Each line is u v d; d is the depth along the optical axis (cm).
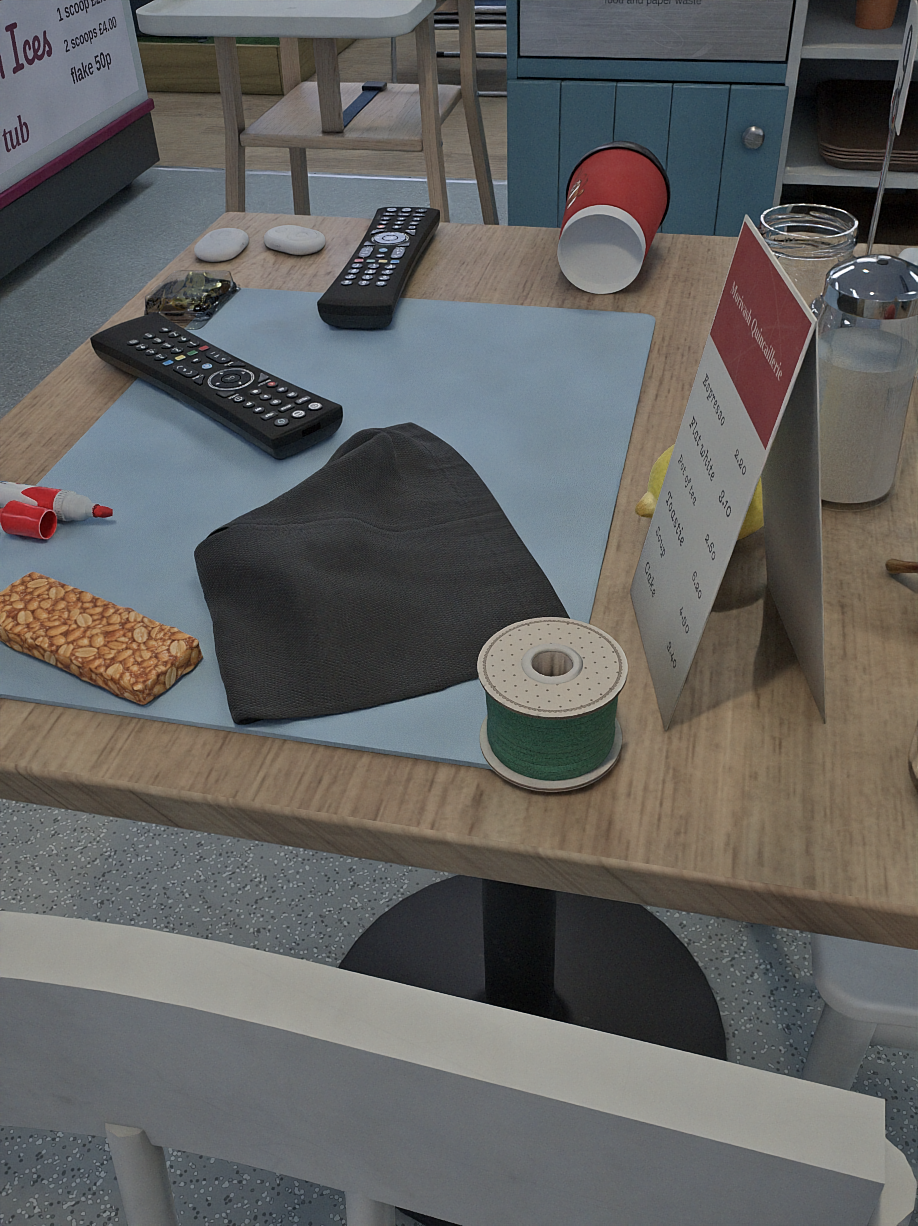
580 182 90.2
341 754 51.3
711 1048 117.7
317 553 59.0
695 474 50.8
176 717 53.1
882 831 46.8
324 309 84.1
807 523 47.0
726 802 48.3
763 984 124.4
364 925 132.1
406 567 60.7
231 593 58.8
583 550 62.4
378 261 90.0
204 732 52.7
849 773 49.4
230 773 50.6
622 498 66.9
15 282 286.4
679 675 50.3
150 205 327.9
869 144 189.1
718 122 179.8
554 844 46.9
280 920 133.1
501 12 385.3
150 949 27.3
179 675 54.9
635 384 77.2
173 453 72.0
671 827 47.4
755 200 185.9
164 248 301.2
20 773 51.4
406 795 49.2
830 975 73.8
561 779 48.7
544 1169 26.2
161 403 77.3
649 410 74.9
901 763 49.7
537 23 178.4
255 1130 29.3
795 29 171.1
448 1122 26.1
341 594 56.9
